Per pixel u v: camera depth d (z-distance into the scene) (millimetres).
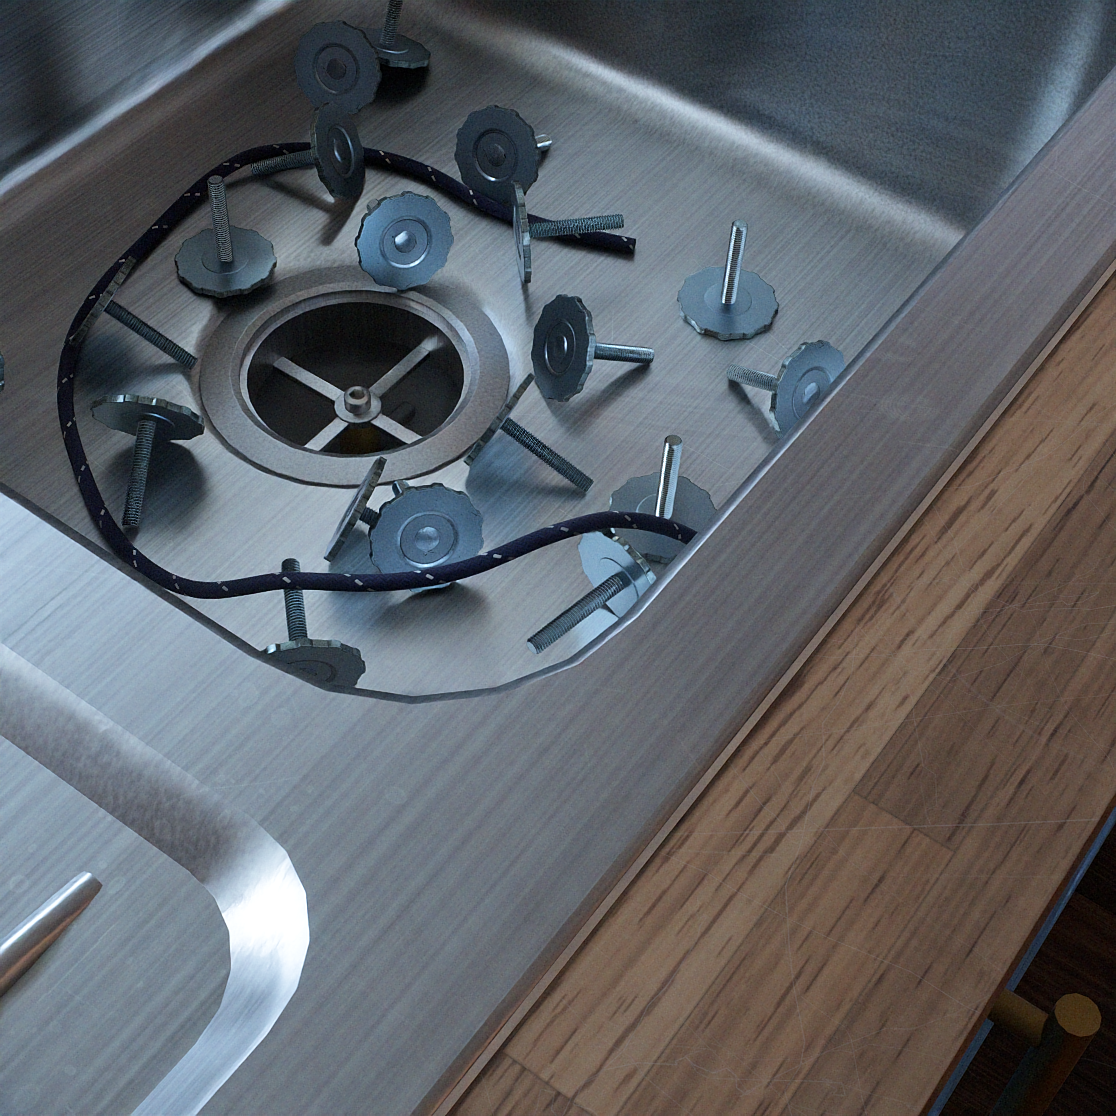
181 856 331
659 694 349
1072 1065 430
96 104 701
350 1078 297
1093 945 1342
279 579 541
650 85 735
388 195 701
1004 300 425
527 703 346
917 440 395
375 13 773
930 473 389
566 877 323
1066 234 441
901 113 675
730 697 349
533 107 739
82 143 699
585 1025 308
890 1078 304
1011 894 327
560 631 546
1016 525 384
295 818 328
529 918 317
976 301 424
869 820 336
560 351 625
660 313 665
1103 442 400
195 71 734
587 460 617
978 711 353
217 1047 304
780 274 681
